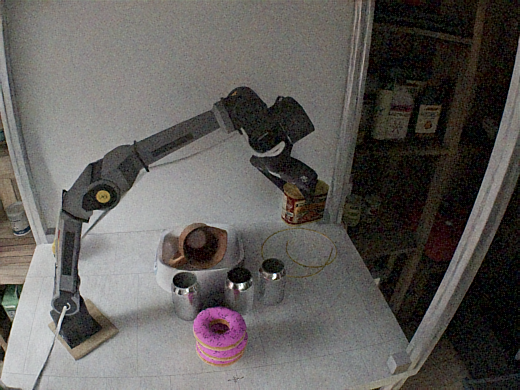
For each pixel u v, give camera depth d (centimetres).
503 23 147.0
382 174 190.2
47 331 77.9
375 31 148.4
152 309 88.2
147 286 94.5
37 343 74.4
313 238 114.5
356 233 163.9
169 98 93.2
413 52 146.3
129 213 108.9
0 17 67.3
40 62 79.9
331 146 110.1
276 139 65.1
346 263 105.6
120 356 75.5
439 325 66.1
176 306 83.4
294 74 96.2
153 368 74.0
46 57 79.7
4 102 79.6
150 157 60.8
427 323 69.0
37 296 86.7
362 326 86.5
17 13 71.3
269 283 86.4
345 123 102.8
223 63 91.1
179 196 109.2
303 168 71.4
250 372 75.2
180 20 83.0
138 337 80.6
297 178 71.0
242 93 61.1
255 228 117.4
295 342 82.5
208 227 91.1
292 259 105.7
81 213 60.5
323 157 111.6
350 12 89.1
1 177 103.1
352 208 163.0
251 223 119.4
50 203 101.5
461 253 58.8
